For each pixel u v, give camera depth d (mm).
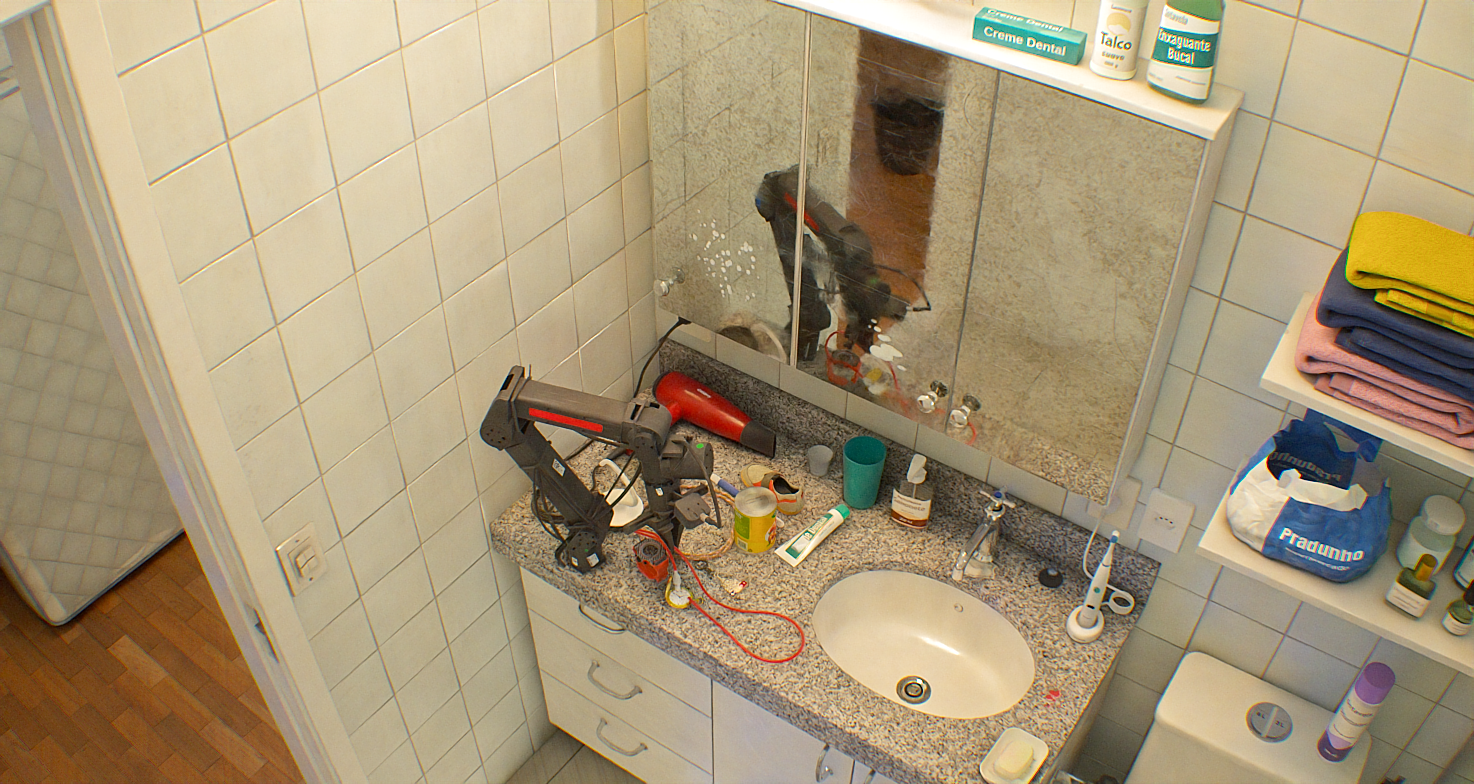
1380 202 1539
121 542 3158
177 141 1427
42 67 1263
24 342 2782
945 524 2327
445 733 2502
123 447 3101
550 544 2275
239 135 1508
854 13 1711
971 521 2325
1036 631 2132
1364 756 1977
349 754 2211
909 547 2282
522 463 2075
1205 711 2064
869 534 2306
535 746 2871
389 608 2176
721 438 2498
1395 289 1394
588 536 2147
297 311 1720
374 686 2224
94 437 3017
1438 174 1467
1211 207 1703
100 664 3008
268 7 1462
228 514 1727
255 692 2977
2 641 3037
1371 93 1467
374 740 2288
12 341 2753
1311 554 1663
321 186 1664
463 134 1869
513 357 2209
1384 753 2044
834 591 2269
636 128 2249
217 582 1925
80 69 1255
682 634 2123
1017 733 1954
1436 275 1374
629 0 2078
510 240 2071
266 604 1868
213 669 3024
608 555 2257
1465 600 1571
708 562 2249
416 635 2280
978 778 1904
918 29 1676
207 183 1493
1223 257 1734
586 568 2219
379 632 2176
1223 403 1871
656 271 2492
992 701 2209
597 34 2044
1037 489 2210
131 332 1522
